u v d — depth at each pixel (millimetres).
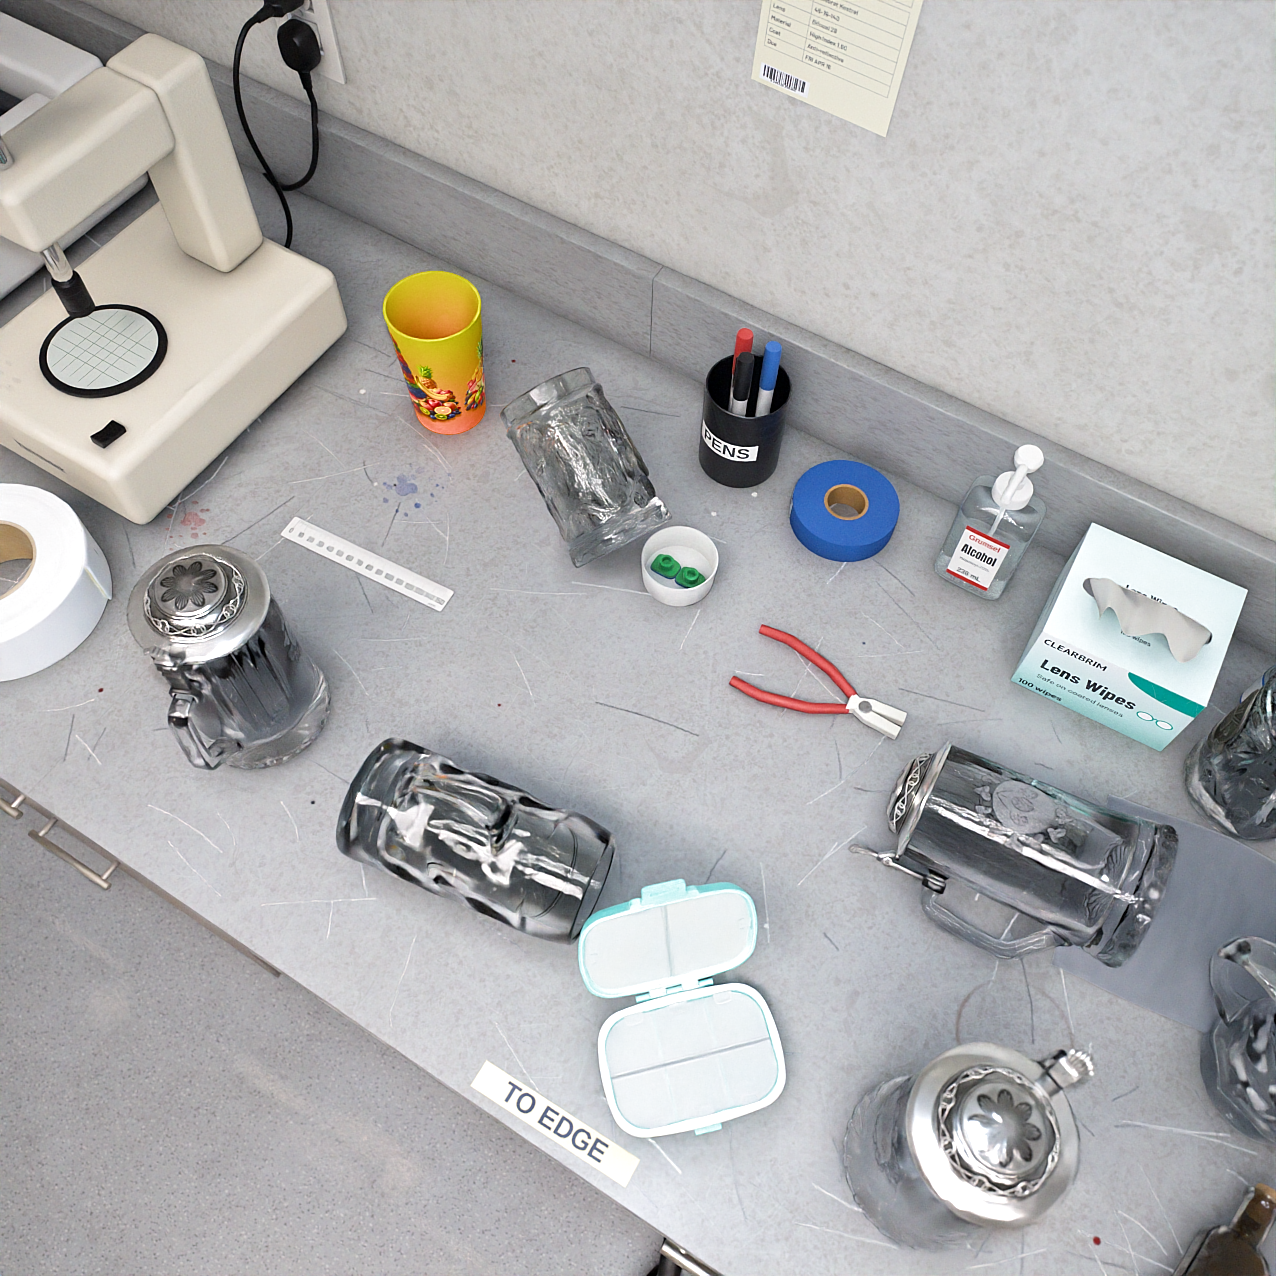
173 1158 1552
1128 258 768
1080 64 689
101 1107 1581
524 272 1089
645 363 1084
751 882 837
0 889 1728
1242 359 779
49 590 880
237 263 1006
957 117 757
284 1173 1547
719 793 871
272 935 809
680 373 1079
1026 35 693
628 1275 1498
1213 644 854
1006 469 945
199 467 983
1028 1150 583
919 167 801
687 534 962
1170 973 811
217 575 742
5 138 813
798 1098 764
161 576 741
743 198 906
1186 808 875
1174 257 750
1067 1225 731
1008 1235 727
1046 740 900
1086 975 809
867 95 779
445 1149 1567
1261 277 728
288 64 1036
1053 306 828
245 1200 1529
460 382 977
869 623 949
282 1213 1523
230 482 1003
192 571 740
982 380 916
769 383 937
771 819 861
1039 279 817
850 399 981
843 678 913
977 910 831
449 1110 1591
